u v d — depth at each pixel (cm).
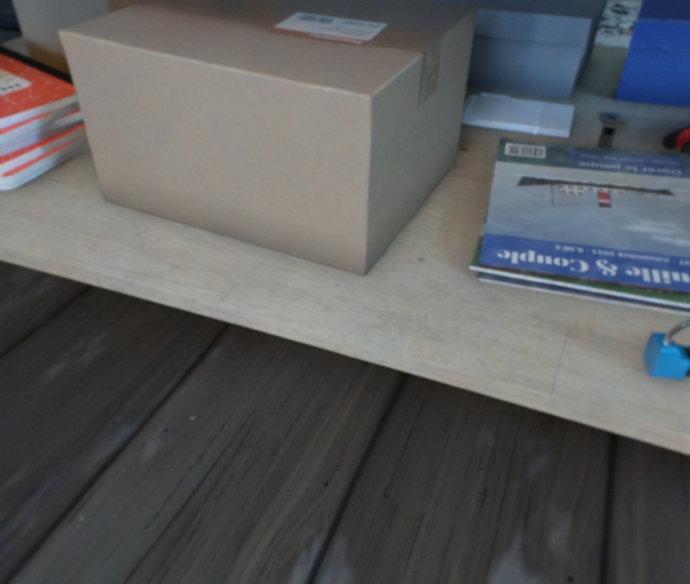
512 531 76.7
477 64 103.0
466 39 73.5
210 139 63.6
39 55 106.6
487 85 104.1
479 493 80.6
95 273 65.1
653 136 90.0
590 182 76.1
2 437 87.2
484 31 99.9
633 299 61.0
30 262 67.9
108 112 67.7
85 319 105.7
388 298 62.0
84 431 87.8
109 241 69.2
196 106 62.2
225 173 65.0
